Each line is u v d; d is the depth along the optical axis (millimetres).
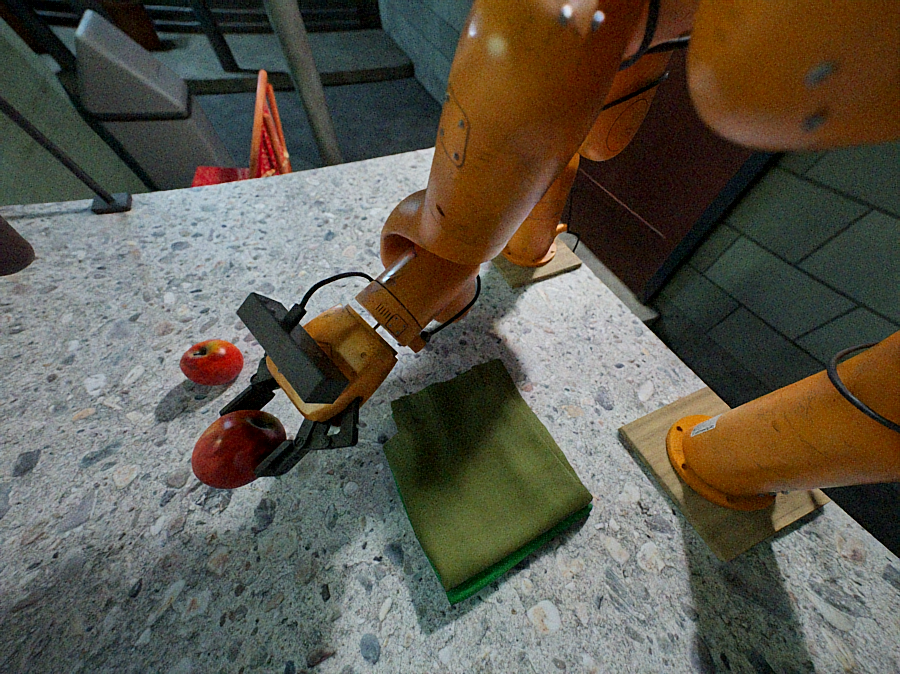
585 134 164
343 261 660
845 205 969
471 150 168
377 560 372
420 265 300
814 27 81
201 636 339
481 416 456
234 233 700
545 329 570
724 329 1356
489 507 384
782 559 388
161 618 347
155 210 733
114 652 335
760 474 344
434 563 340
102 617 349
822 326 1089
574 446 452
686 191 1288
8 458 435
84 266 628
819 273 1054
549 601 356
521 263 639
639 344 556
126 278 615
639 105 379
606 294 622
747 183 1100
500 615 348
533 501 383
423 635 339
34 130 618
